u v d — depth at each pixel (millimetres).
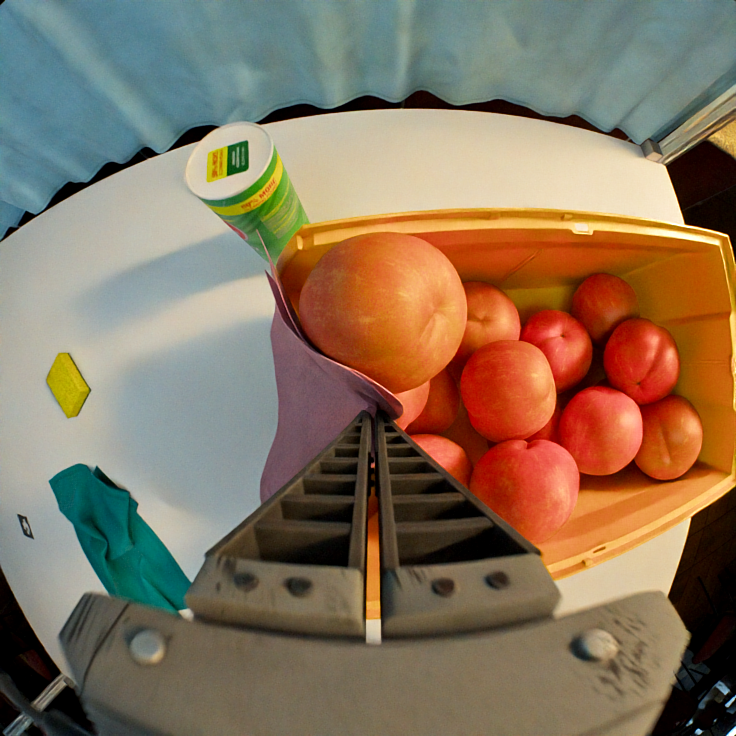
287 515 85
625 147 356
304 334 169
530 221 172
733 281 167
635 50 180
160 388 370
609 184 358
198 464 370
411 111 361
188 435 370
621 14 129
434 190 362
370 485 123
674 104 229
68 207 368
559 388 297
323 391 215
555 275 316
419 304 137
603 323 286
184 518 372
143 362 369
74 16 85
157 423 370
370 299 133
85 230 368
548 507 182
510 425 234
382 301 132
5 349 373
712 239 169
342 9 200
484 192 361
